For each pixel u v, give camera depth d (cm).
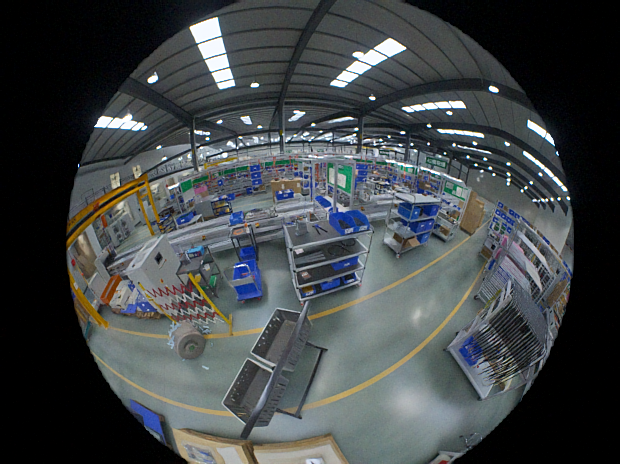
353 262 224.3
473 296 191.0
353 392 110.0
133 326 91.5
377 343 163.7
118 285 118.4
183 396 55.6
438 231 399.2
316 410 91.7
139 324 105.9
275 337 95.8
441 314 181.3
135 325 97.0
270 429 62.4
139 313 116.7
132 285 149.5
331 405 97.2
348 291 244.4
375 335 174.4
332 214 194.3
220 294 225.5
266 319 196.7
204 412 51.8
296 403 98.6
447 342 136.4
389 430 54.6
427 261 299.7
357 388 114.0
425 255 318.9
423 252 329.4
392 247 320.6
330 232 180.9
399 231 302.0
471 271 252.2
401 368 126.2
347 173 215.4
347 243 219.1
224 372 115.4
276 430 62.6
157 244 146.8
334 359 149.8
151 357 73.1
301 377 128.7
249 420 27.7
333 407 94.8
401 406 80.2
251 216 320.2
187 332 112.6
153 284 119.9
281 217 326.4
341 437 57.6
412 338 159.9
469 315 160.0
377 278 266.7
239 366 128.8
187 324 128.4
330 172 270.8
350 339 173.0
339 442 51.3
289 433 61.4
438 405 59.7
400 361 135.0
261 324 188.6
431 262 295.6
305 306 91.3
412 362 129.2
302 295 218.5
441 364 111.1
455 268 269.9
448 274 256.9
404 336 165.4
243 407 44.2
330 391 113.3
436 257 310.1
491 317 66.3
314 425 73.8
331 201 286.0
